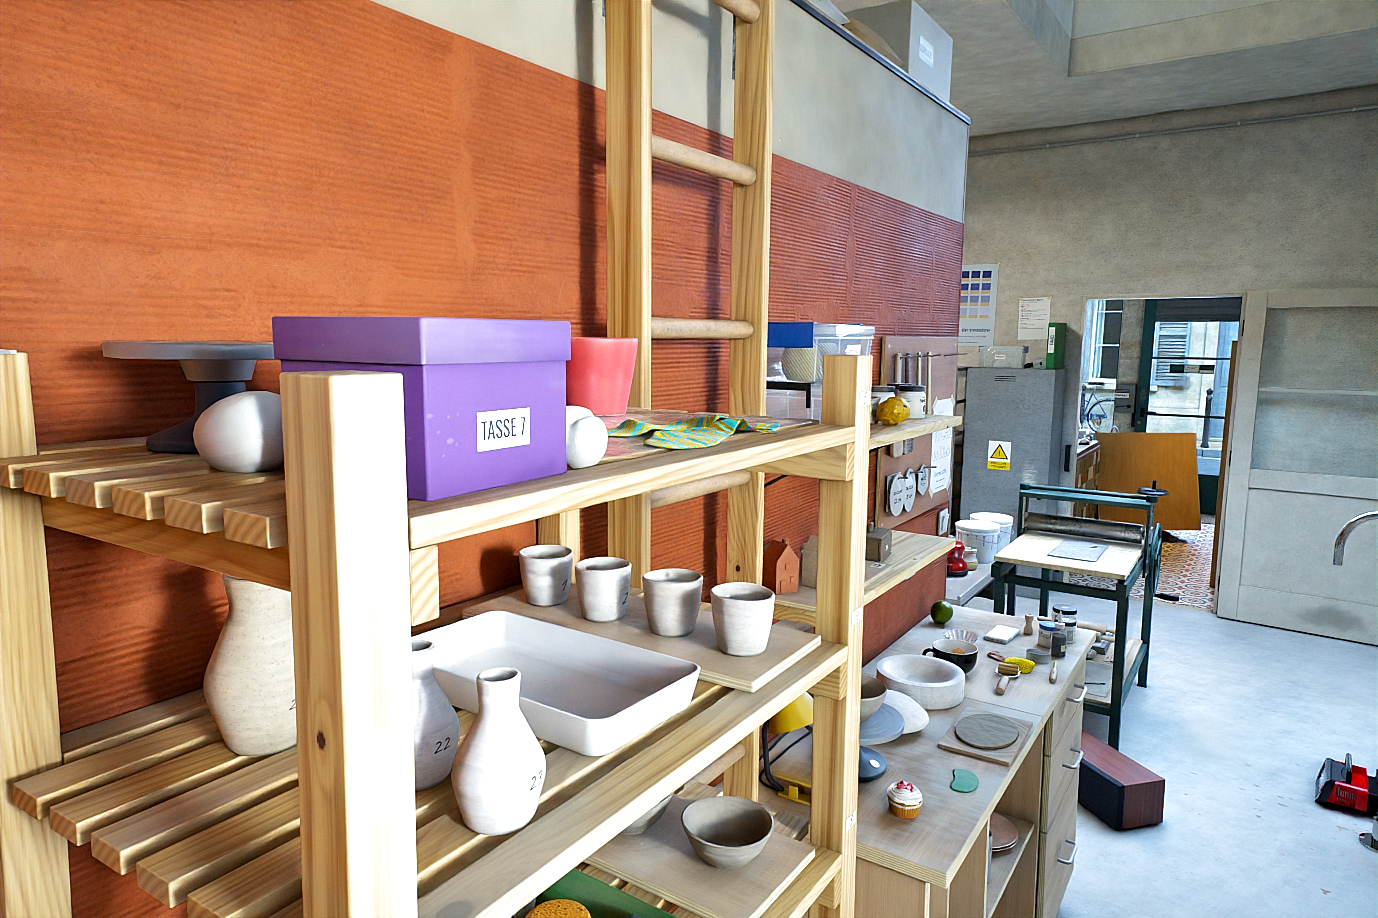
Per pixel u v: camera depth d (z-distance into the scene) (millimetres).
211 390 748
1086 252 6082
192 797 691
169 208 842
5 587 717
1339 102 5277
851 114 2107
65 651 800
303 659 473
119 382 817
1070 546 4087
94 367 800
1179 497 7887
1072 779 2728
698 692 890
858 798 1763
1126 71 4859
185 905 911
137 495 557
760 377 1557
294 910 558
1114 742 3802
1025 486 4367
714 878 994
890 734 1800
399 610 481
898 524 2568
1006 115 5787
